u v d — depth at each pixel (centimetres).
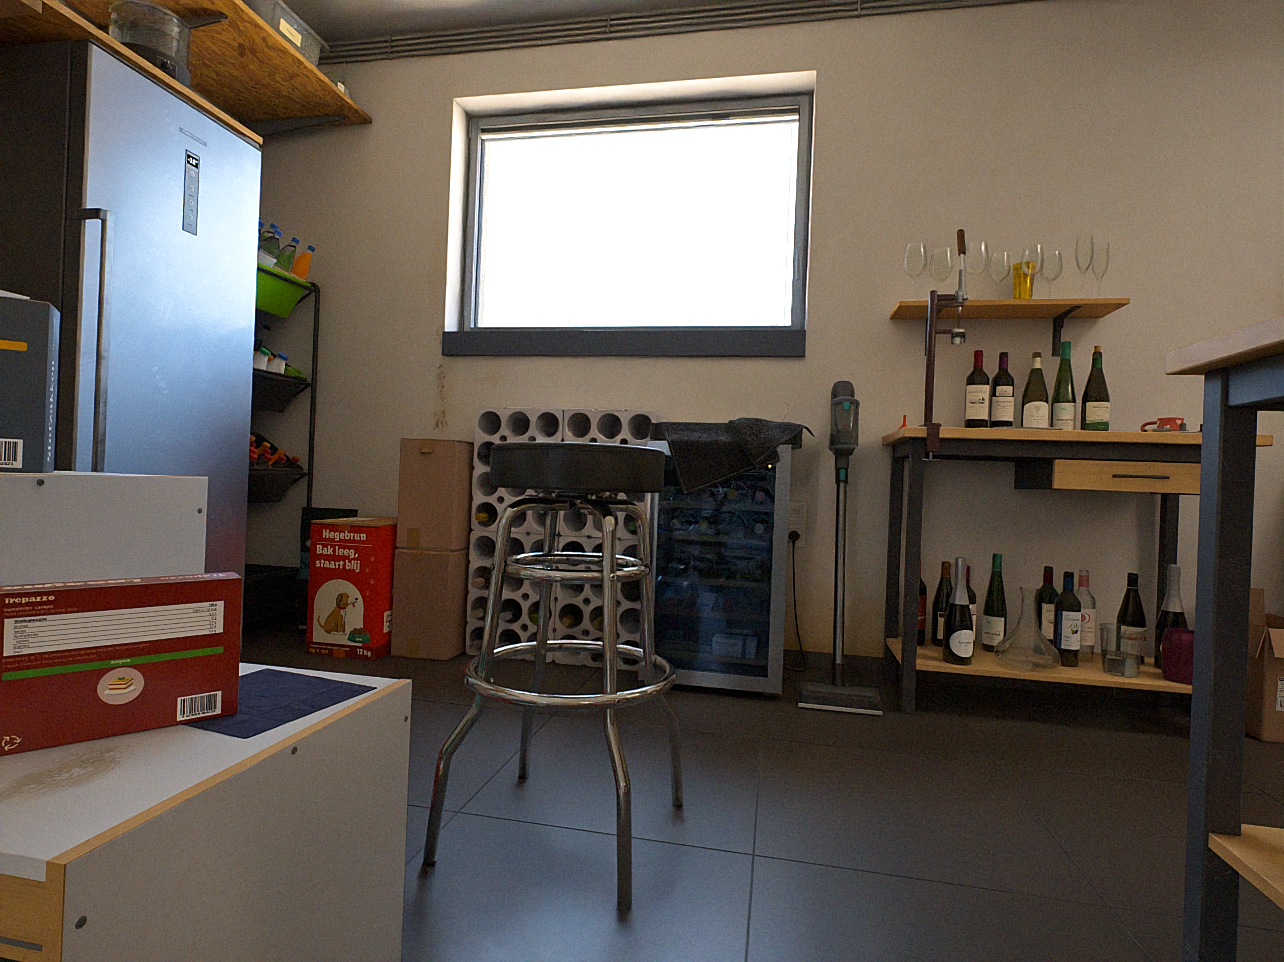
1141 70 239.7
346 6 279.1
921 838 137.2
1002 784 164.2
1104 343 241.3
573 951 100.6
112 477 81.6
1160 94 238.5
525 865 122.2
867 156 257.6
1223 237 234.4
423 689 218.3
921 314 246.3
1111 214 241.2
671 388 271.5
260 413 308.1
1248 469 82.4
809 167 276.4
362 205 298.9
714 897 115.0
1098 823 146.5
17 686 62.2
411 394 293.6
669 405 271.6
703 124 286.0
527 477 119.4
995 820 146.0
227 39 241.9
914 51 254.6
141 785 57.4
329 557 252.6
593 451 118.2
